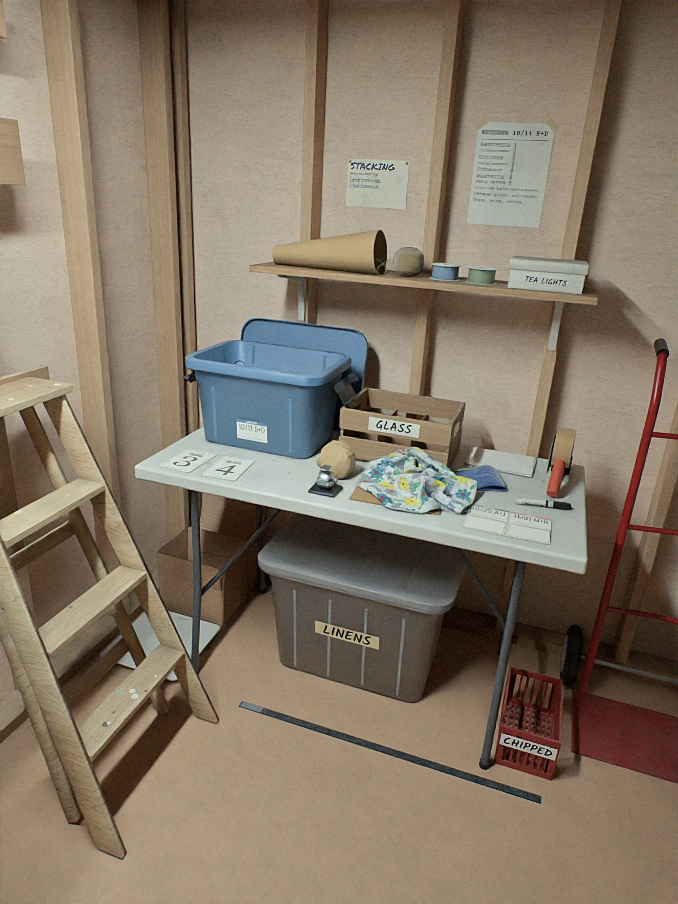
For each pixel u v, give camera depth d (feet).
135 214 6.727
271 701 6.438
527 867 4.957
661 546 6.791
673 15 5.264
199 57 6.681
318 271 6.012
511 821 5.321
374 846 5.051
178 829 5.098
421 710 6.432
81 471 5.331
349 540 6.800
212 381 6.116
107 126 6.116
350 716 6.307
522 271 5.521
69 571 6.704
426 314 6.509
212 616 7.507
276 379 5.776
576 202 5.713
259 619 7.669
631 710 6.550
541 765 5.844
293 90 6.476
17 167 4.815
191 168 7.126
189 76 6.784
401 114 6.213
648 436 5.575
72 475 6.493
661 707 6.650
